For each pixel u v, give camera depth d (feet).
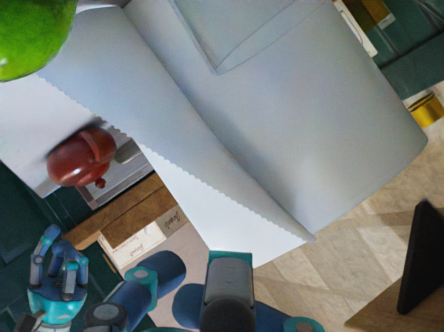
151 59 1.325
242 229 1.420
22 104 1.582
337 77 1.392
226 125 1.370
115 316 0.704
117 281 10.260
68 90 1.188
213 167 1.242
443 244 3.284
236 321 0.524
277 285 7.773
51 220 10.199
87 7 1.256
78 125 2.265
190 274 10.490
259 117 1.353
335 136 1.358
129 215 3.731
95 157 2.267
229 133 1.372
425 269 3.247
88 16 1.236
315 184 1.351
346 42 1.460
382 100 1.446
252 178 1.285
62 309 2.894
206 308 0.542
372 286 4.848
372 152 1.374
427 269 3.249
